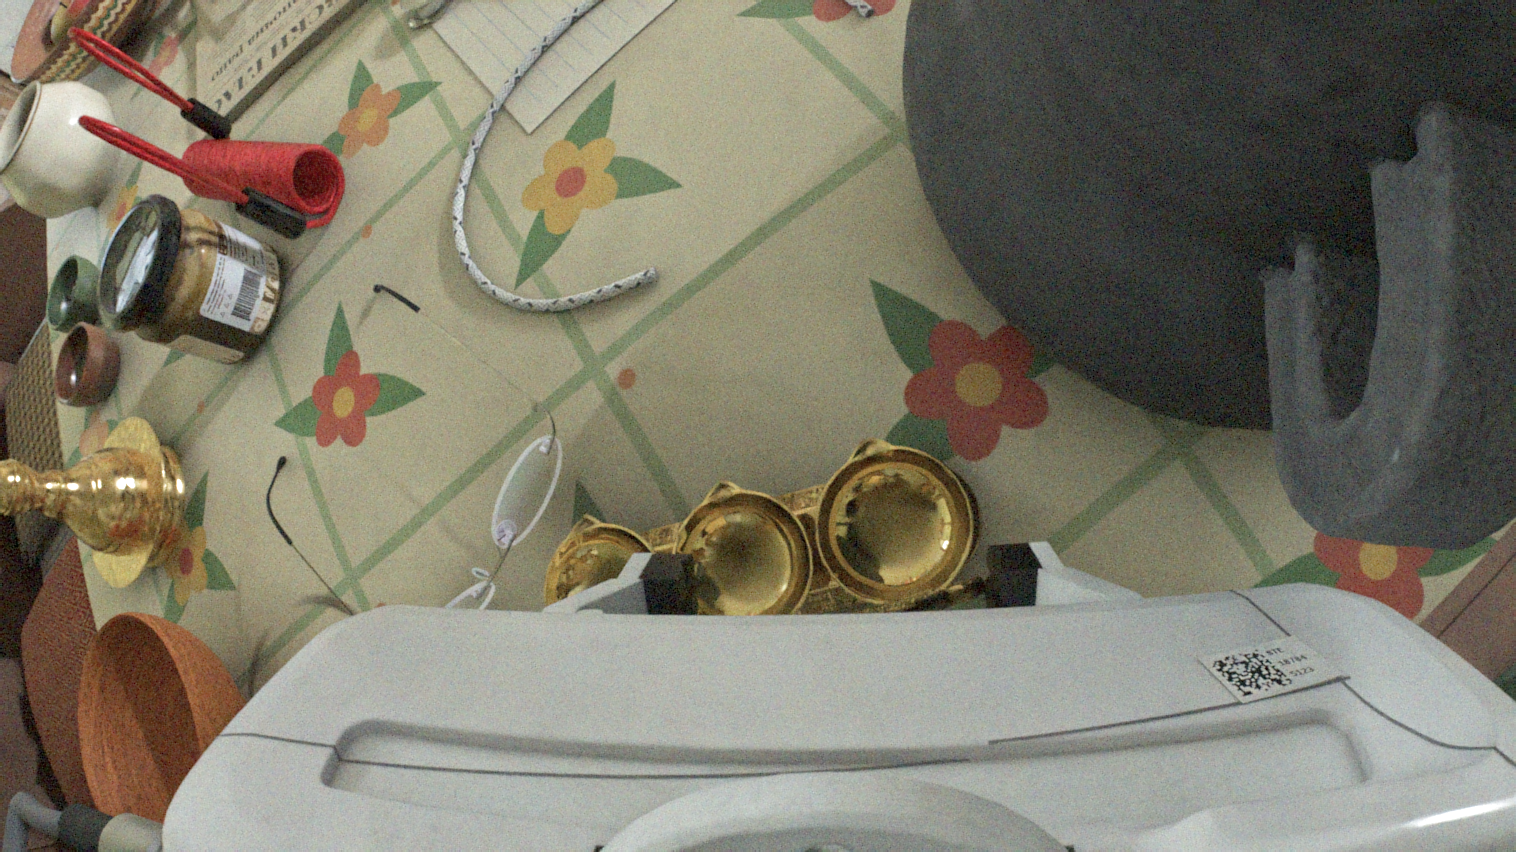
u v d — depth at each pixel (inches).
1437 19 2.12
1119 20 3.62
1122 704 3.53
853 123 10.06
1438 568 6.91
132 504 11.67
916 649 4.30
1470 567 6.77
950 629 4.48
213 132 13.30
